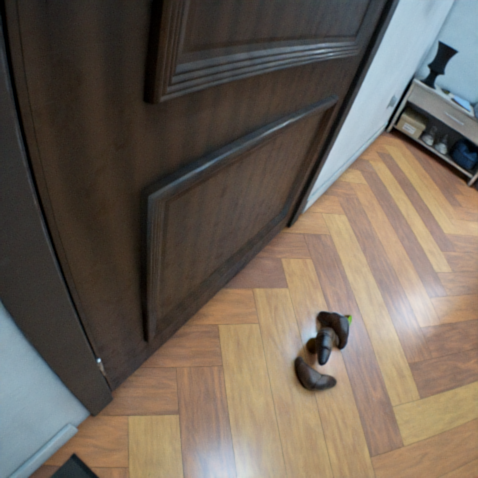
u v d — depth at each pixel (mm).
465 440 848
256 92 464
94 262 392
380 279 1251
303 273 1181
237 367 895
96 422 707
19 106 195
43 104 210
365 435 824
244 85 425
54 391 489
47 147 237
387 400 910
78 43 201
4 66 156
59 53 194
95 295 438
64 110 230
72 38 194
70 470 611
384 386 941
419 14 1049
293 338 996
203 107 384
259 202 806
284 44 429
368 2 571
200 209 552
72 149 261
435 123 2325
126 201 375
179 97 336
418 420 878
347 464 759
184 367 861
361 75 830
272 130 565
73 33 192
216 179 531
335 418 846
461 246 1560
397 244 1425
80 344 450
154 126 334
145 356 812
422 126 2120
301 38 458
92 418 711
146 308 597
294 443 779
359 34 634
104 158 302
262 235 1003
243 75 378
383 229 1473
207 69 325
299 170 942
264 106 515
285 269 1175
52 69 198
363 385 932
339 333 983
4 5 141
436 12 1366
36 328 336
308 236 1317
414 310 1182
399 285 1253
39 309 324
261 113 522
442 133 2330
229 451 736
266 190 794
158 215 427
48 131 229
